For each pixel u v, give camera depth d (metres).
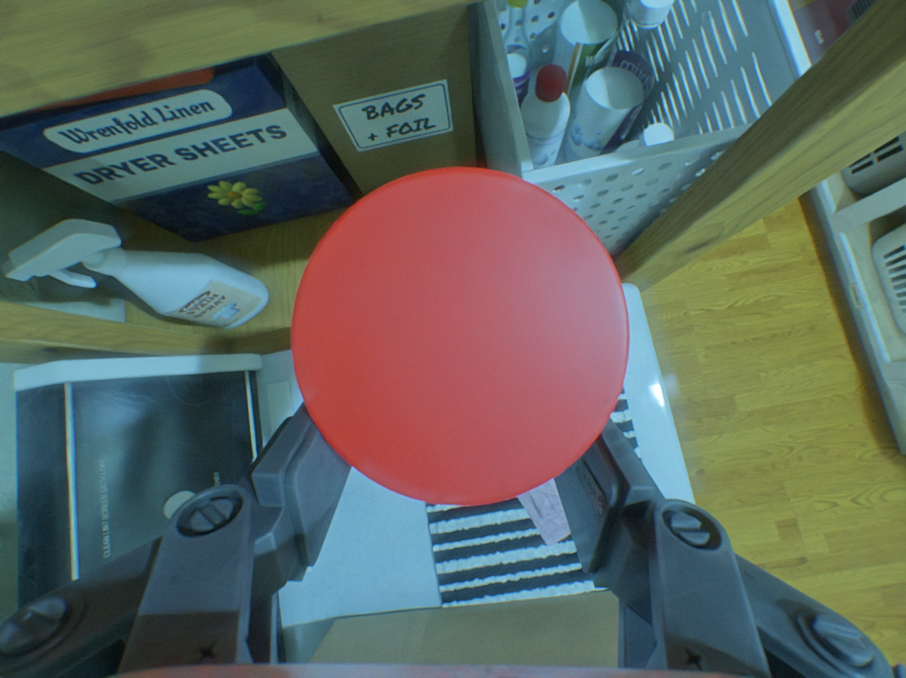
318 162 0.485
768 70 0.315
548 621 0.381
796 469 1.259
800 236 1.360
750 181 0.276
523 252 0.075
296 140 0.440
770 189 0.298
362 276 0.076
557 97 0.407
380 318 0.076
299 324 0.076
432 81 0.413
